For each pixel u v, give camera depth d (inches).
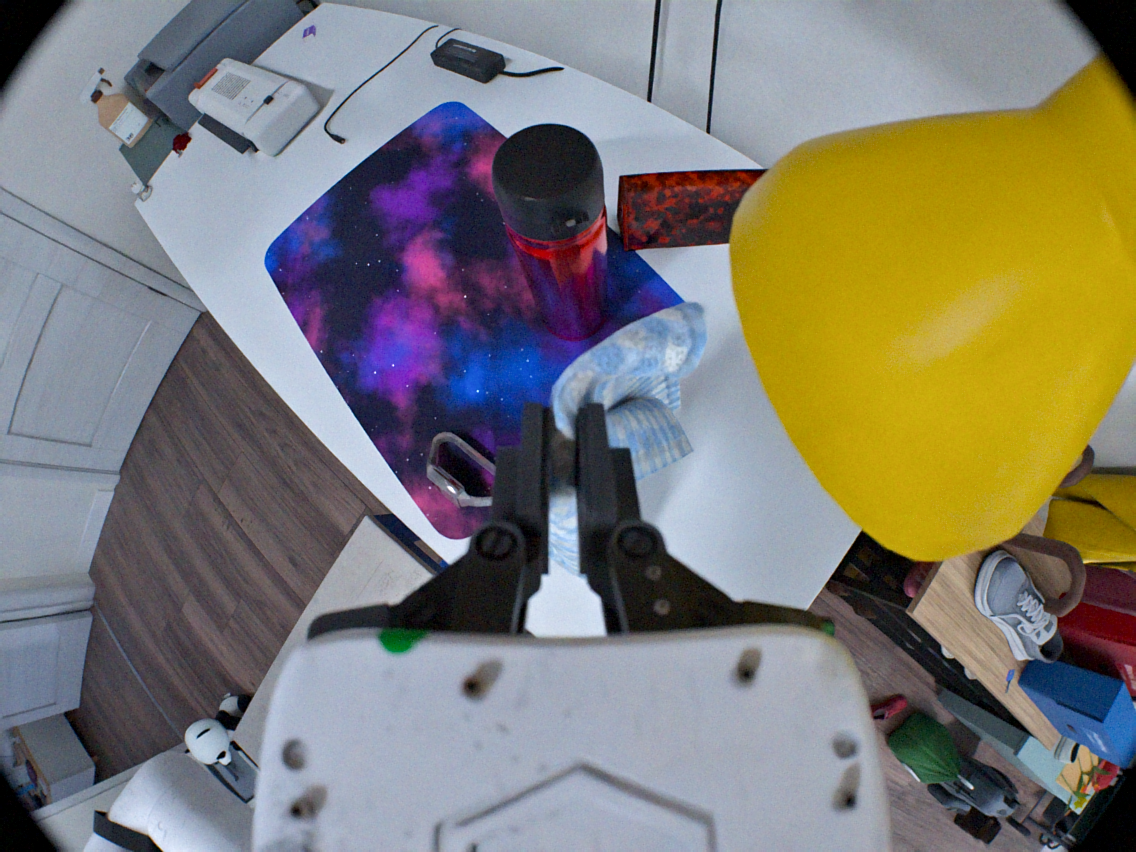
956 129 2.46
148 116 24.40
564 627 17.13
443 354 18.65
